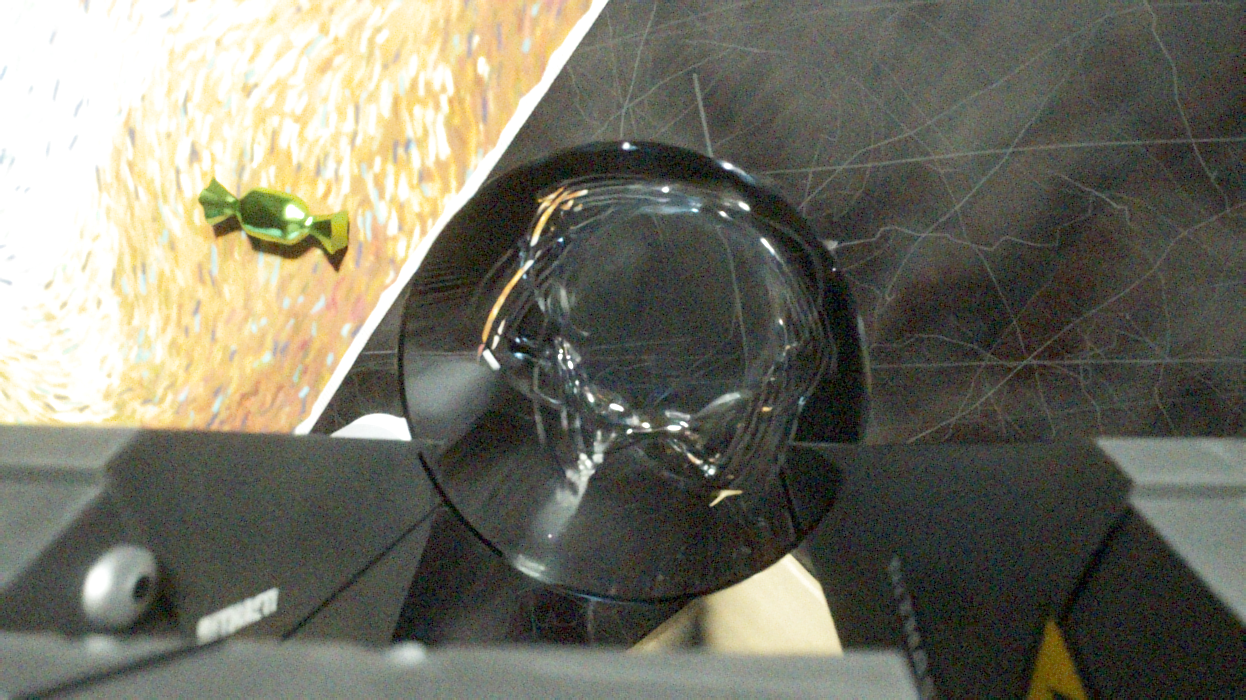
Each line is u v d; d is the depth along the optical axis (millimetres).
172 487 54
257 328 225
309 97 204
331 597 84
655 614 225
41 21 214
